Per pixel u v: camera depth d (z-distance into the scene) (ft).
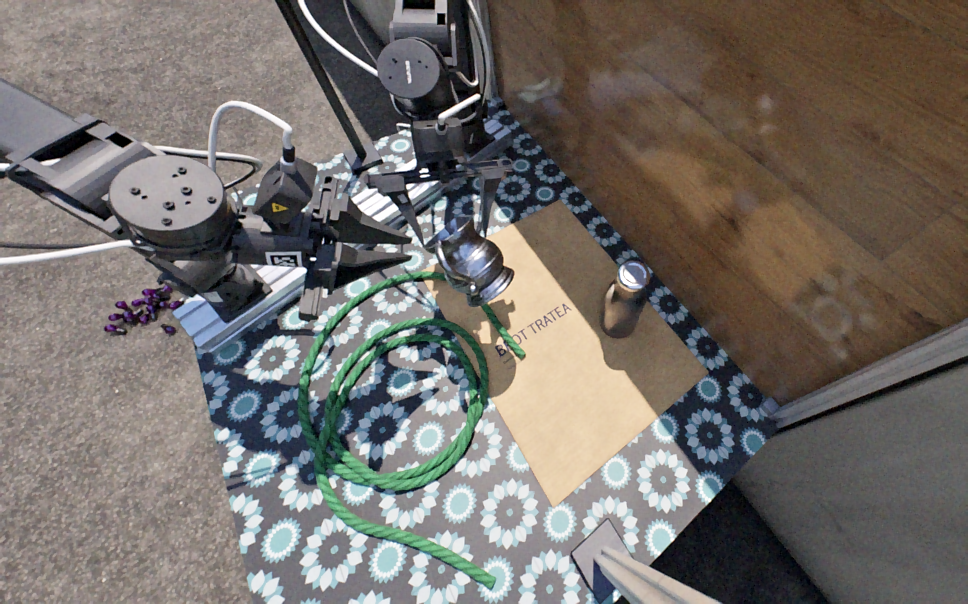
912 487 2.139
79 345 4.240
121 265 4.770
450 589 1.599
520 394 2.019
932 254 1.132
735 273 1.861
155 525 3.478
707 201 1.793
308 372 1.982
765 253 1.650
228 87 6.635
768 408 2.034
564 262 2.468
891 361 1.322
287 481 1.753
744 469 3.654
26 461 3.656
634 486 1.846
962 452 1.805
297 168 1.158
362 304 2.228
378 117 6.519
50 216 5.057
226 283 1.886
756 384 2.134
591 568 1.639
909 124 1.035
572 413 1.989
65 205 1.069
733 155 1.553
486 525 1.722
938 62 0.933
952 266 1.105
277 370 2.003
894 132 1.071
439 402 1.979
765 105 1.344
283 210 1.143
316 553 1.627
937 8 0.892
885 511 2.396
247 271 2.021
